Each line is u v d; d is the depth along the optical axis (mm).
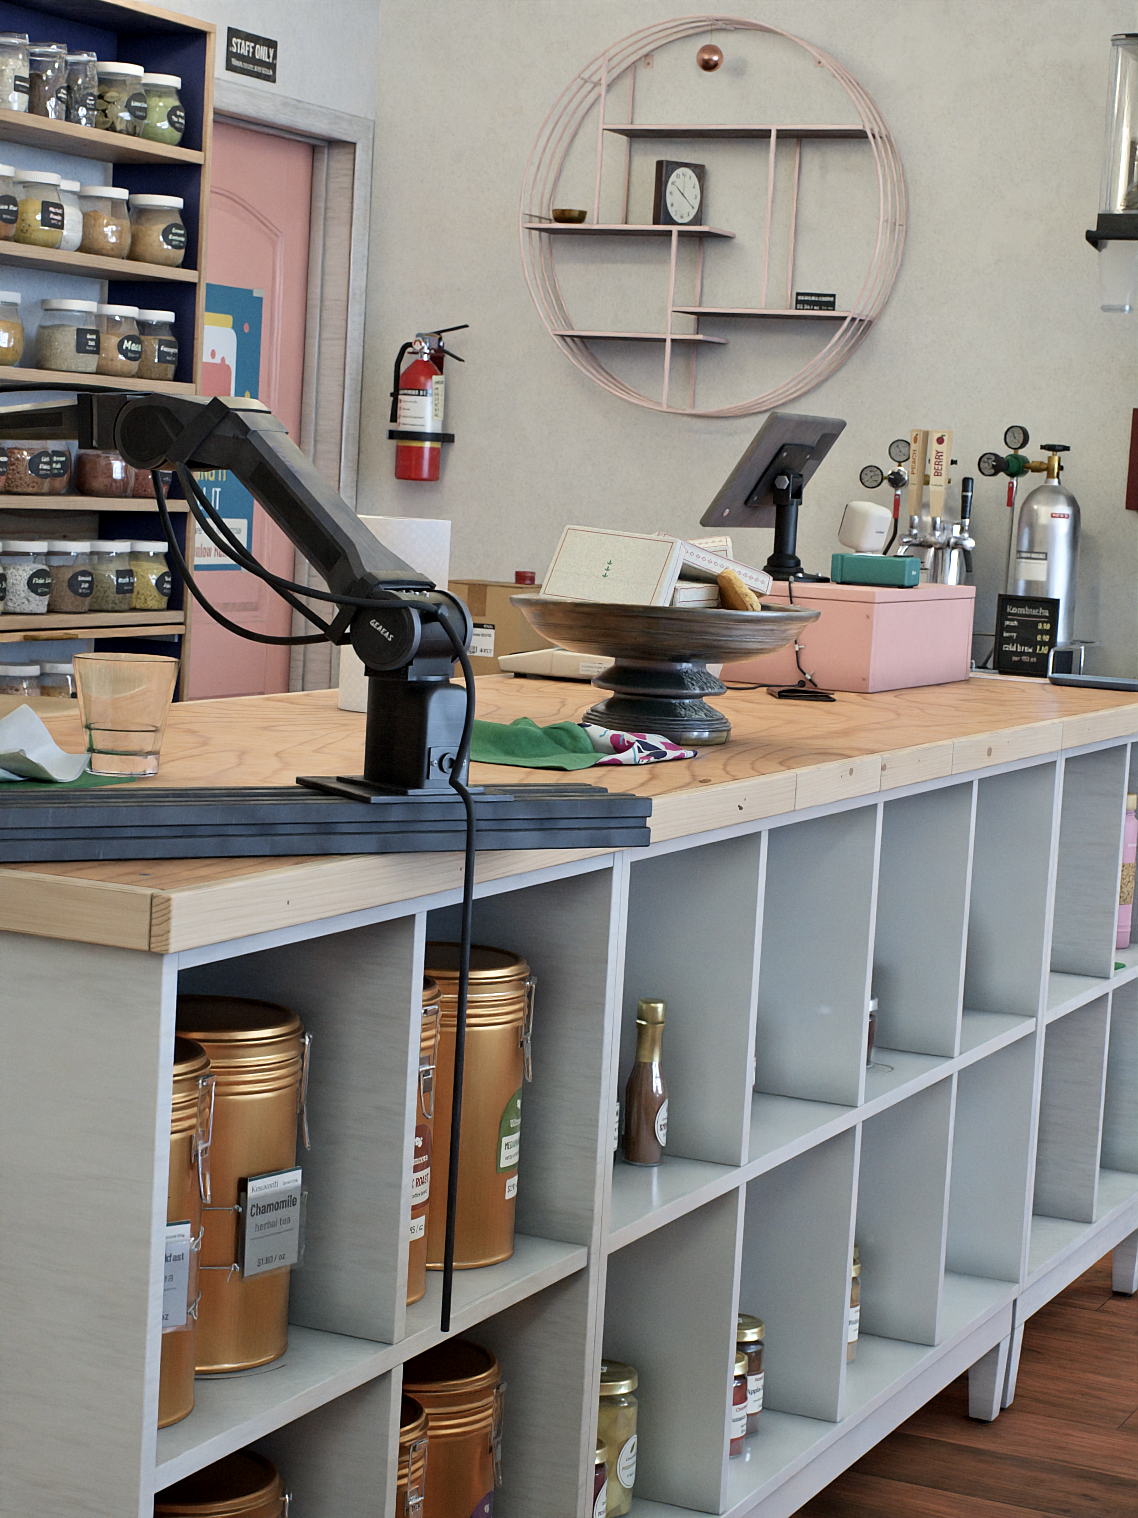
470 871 2220
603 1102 2724
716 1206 3093
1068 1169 4461
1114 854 4398
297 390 7142
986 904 4078
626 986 3120
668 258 6834
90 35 6017
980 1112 4102
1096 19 6371
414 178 7104
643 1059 3053
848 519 4663
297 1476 2443
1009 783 4052
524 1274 2625
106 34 6067
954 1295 4014
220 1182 2280
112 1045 2041
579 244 6929
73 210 5739
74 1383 2074
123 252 5866
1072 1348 4488
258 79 6647
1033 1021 4048
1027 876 4050
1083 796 4413
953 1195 4127
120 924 2015
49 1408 2084
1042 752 3899
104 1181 2052
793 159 6687
